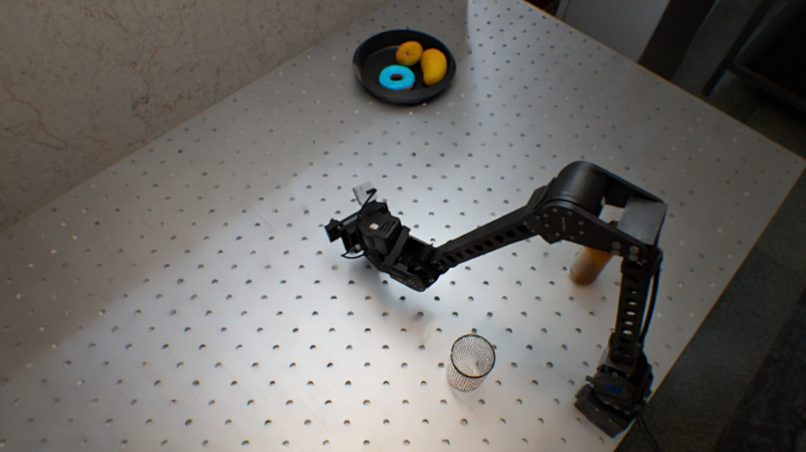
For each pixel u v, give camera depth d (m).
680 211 1.270
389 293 1.121
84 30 1.029
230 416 0.971
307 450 0.945
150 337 1.047
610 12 2.150
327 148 1.333
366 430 0.968
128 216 1.199
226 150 1.317
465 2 1.692
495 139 1.372
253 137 1.343
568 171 0.652
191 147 1.318
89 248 1.150
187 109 1.343
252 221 1.205
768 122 2.625
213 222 1.200
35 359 1.012
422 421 0.992
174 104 1.303
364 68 1.496
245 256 1.155
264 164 1.297
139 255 1.146
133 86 1.187
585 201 0.618
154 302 1.088
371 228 0.973
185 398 0.985
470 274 1.153
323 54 1.527
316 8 1.458
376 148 1.339
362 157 1.321
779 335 1.993
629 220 0.628
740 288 2.099
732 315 2.032
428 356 1.049
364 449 0.950
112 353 1.026
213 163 1.292
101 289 1.098
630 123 1.425
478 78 1.497
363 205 0.959
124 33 1.094
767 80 2.446
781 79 2.454
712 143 1.398
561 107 1.447
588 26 2.275
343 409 0.986
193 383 1.005
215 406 0.980
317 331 1.068
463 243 0.843
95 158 1.229
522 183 1.297
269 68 1.467
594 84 1.504
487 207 1.253
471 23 1.633
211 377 1.009
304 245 1.176
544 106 1.446
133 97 1.205
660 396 1.849
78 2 0.989
